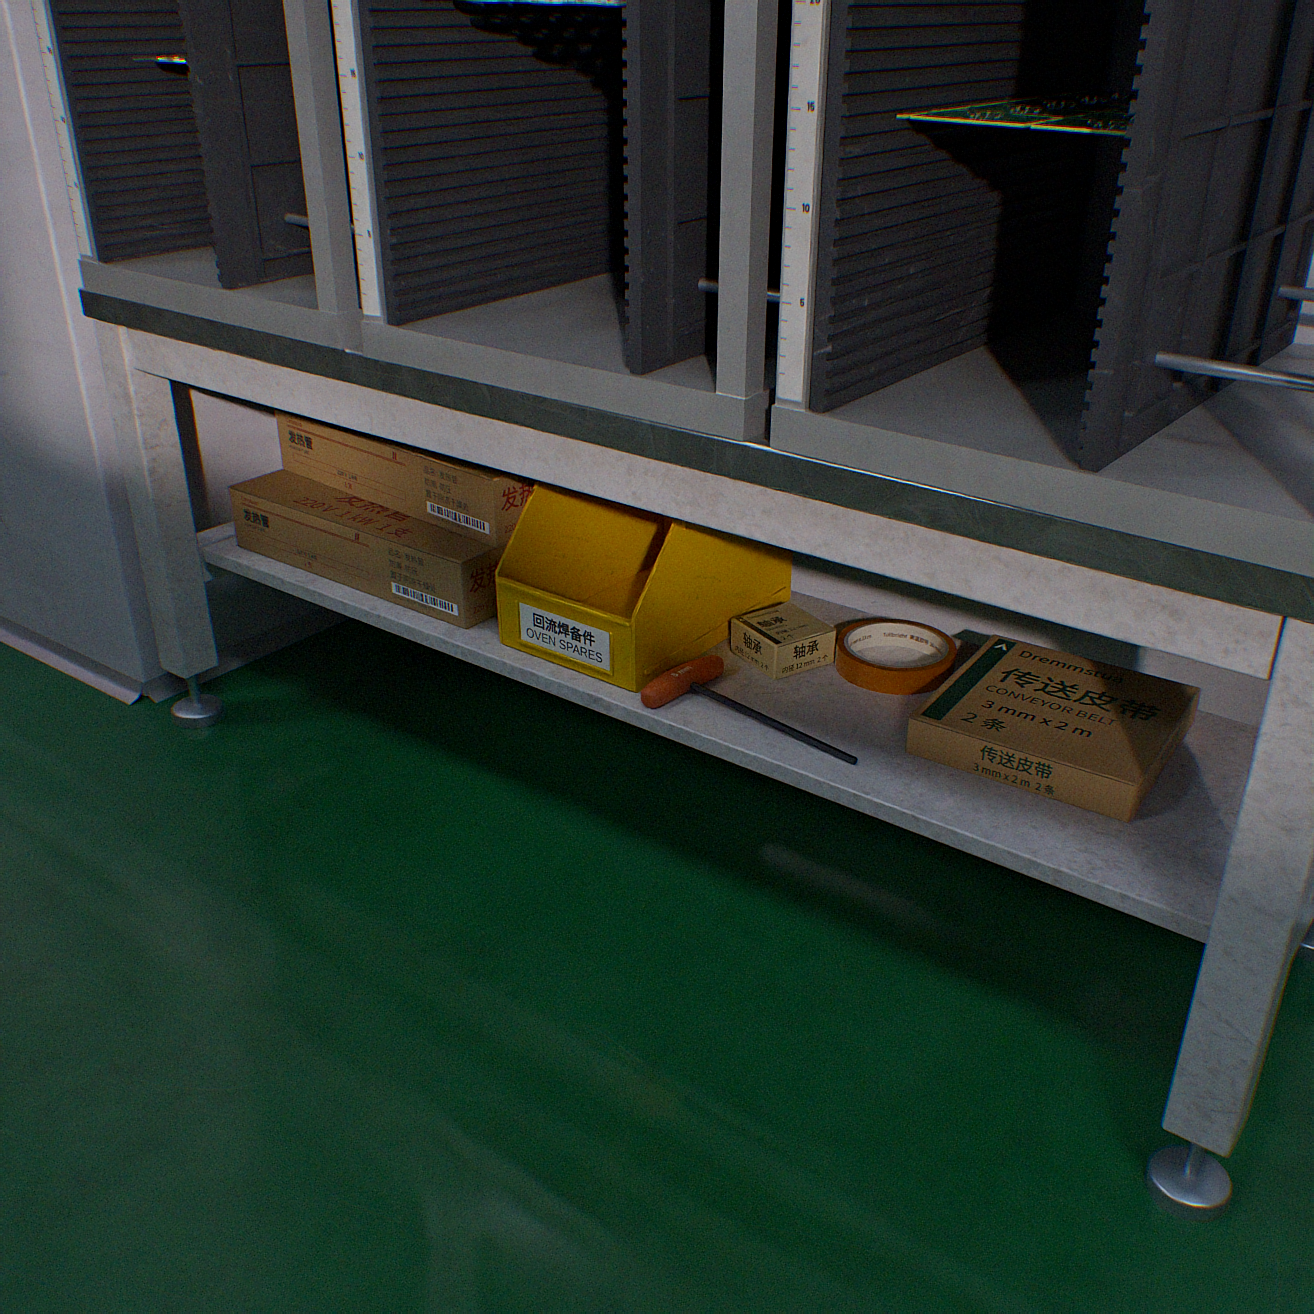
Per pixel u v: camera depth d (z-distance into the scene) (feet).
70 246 3.843
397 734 4.303
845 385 2.496
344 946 3.366
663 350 2.712
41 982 3.231
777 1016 3.161
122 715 4.387
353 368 3.165
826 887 3.611
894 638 3.571
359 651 4.822
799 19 2.195
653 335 2.670
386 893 3.561
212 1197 2.673
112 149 3.526
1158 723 3.027
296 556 3.969
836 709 3.268
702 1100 2.922
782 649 3.364
